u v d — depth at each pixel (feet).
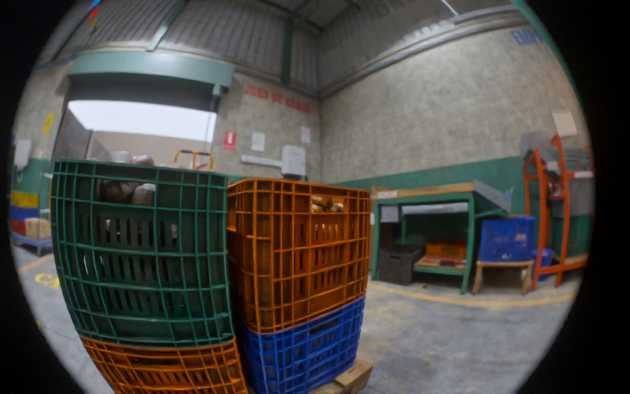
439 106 5.906
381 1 7.764
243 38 9.441
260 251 1.059
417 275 5.069
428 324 2.431
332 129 11.253
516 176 3.308
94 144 9.639
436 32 5.094
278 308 1.063
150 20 5.347
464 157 5.171
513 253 2.148
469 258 3.162
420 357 1.610
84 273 0.405
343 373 1.331
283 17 11.490
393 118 7.859
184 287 0.731
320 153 11.931
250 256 1.083
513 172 3.417
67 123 4.515
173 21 6.063
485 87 3.954
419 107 6.707
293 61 11.777
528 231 1.861
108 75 4.284
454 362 1.160
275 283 1.077
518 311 1.201
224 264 0.904
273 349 0.982
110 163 0.557
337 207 1.597
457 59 4.705
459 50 4.472
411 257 4.693
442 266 3.877
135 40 5.114
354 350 1.444
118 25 3.904
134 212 0.658
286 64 10.481
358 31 9.731
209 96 8.640
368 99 9.051
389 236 6.904
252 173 9.162
